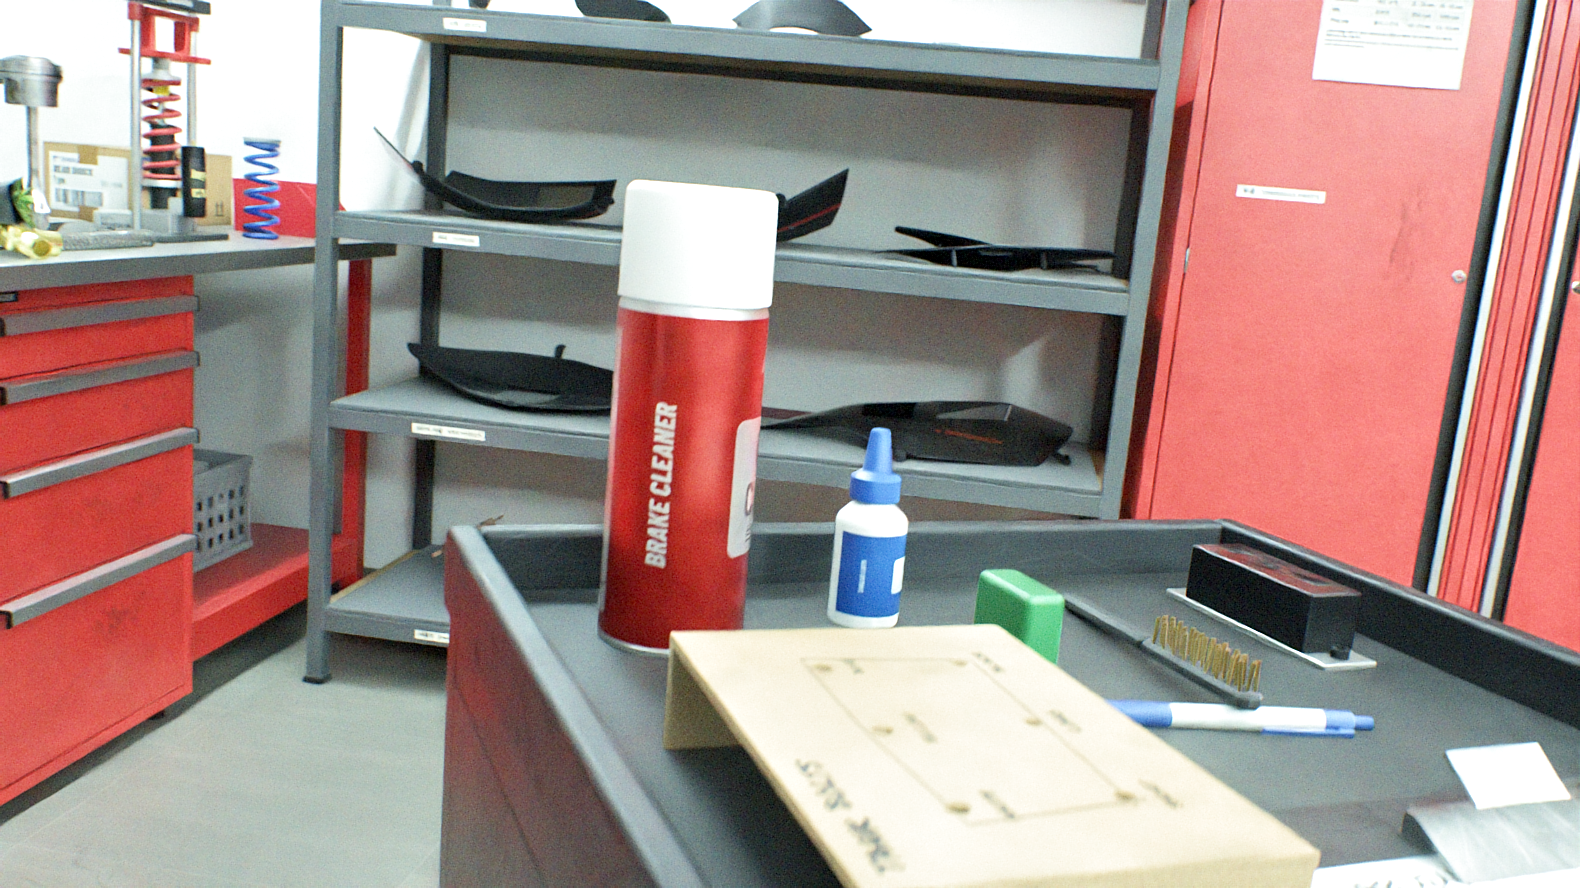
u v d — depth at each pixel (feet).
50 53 10.121
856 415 9.424
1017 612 1.948
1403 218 8.424
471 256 10.956
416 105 10.802
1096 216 10.207
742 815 1.525
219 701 9.247
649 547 1.972
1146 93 9.369
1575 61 8.153
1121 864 1.177
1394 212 8.425
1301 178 8.467
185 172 8.779
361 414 9.292
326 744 8.738
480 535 2.197
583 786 1.400
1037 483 8.732
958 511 10.754
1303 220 8.509
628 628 2.006
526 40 8.682
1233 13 8.356
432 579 10.410
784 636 1.688
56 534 7.517
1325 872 1.494
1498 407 8.540
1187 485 8.900
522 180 10.786
